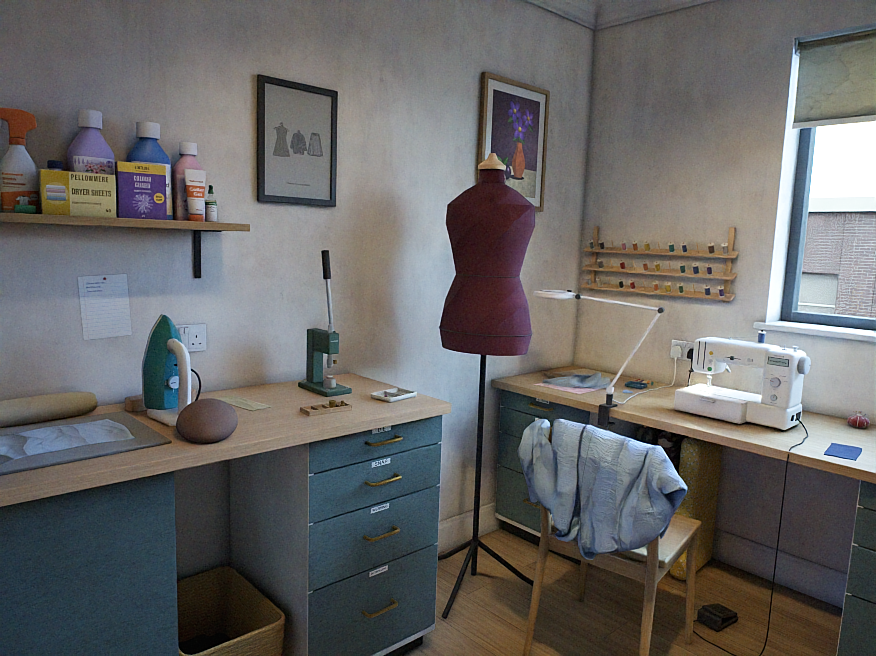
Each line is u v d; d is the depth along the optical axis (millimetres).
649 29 2989
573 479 1901
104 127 1775
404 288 2577
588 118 3260
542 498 1996
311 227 2257
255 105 2063
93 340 1823
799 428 2326
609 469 1821
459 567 2757
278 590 1932
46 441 1497
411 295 2607
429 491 2078
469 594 2546
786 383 2248
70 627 1384
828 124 2481
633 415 2454
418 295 2632
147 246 1891
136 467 1400
